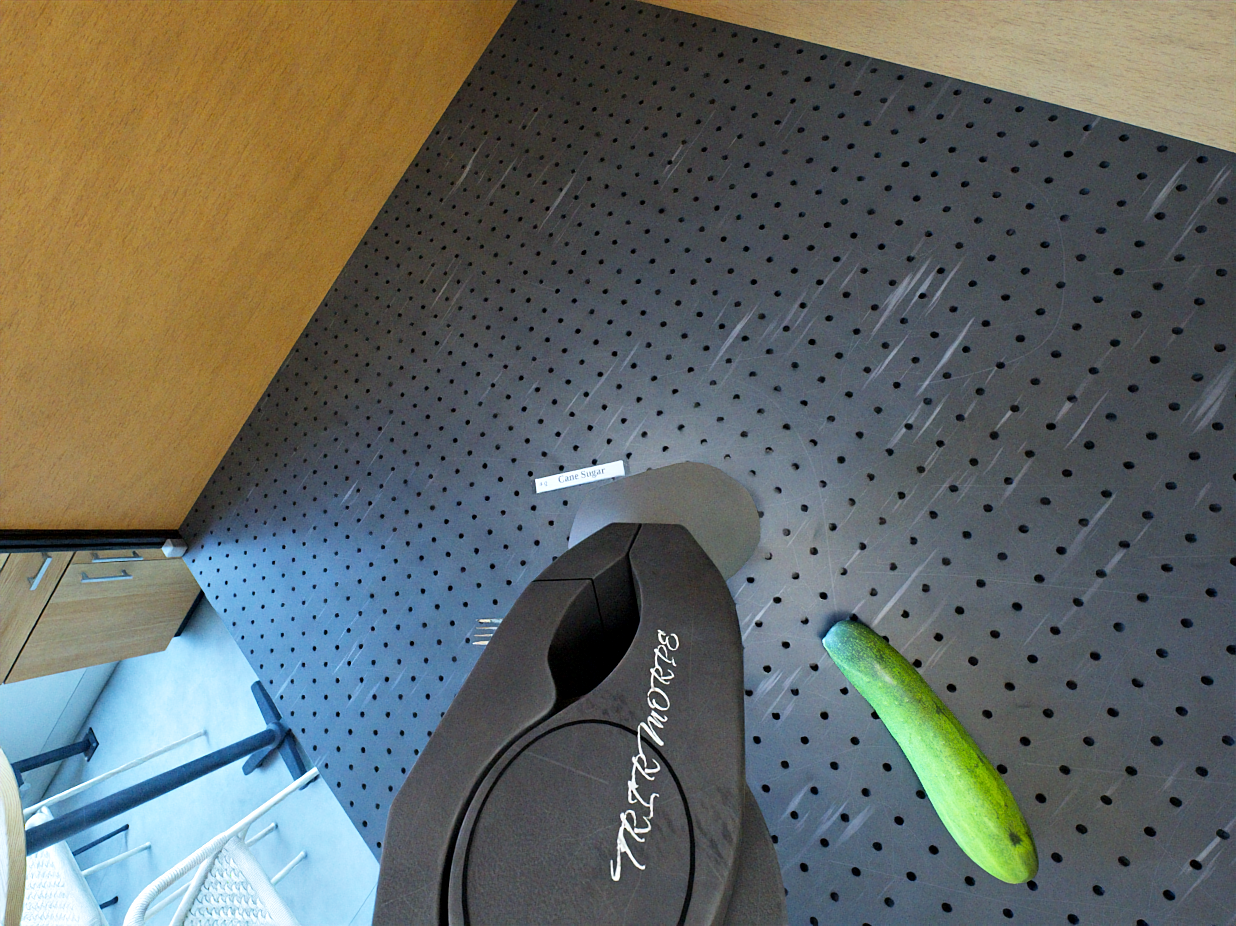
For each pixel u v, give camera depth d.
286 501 0.521
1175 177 0.293
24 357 0.381
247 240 0.459
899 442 0.324
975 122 0.340
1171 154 0.296
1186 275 0.284
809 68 0.391
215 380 0.512
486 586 0.416
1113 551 0.275
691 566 0.120
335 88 0.442
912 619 0.304
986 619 0.291
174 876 0.849
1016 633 0.285
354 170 0.498
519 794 0.072
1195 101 0.276
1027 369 0.305
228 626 0.521
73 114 0.327
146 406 0.474
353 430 0.503
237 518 0.544
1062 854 0.261
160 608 1.598
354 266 0.545
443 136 0.530
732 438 0.363
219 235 0.439
